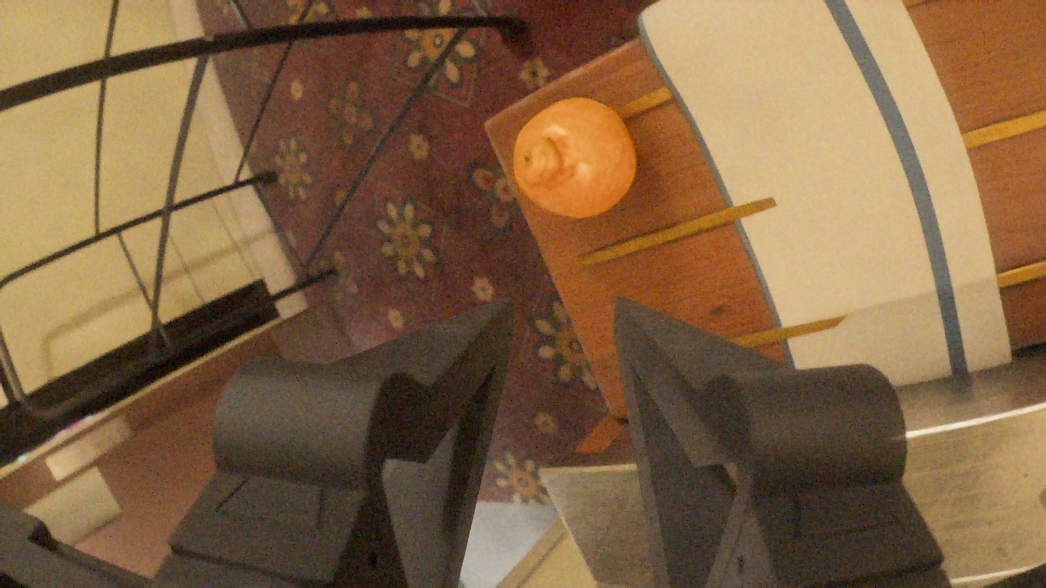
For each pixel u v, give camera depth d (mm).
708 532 84
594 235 378
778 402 53
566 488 378
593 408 1565
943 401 245
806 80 258
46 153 1473
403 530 87
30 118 1417
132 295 1700
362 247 1888
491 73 1333
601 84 331
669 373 82
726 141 300
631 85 321
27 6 1368
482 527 2153
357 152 1724
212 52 643
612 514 362
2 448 1187
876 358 287
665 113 316
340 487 54
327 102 1722
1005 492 196
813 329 309
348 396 56
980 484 204
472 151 1462
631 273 373
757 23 254
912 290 263
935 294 254
